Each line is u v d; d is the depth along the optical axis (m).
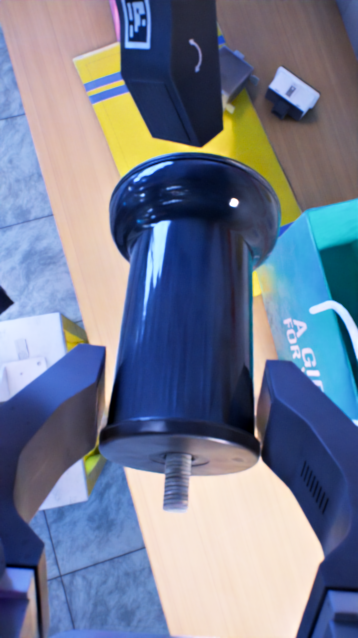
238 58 0.544
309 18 0.592
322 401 0.138
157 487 0.509
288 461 0.139
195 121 0.124
